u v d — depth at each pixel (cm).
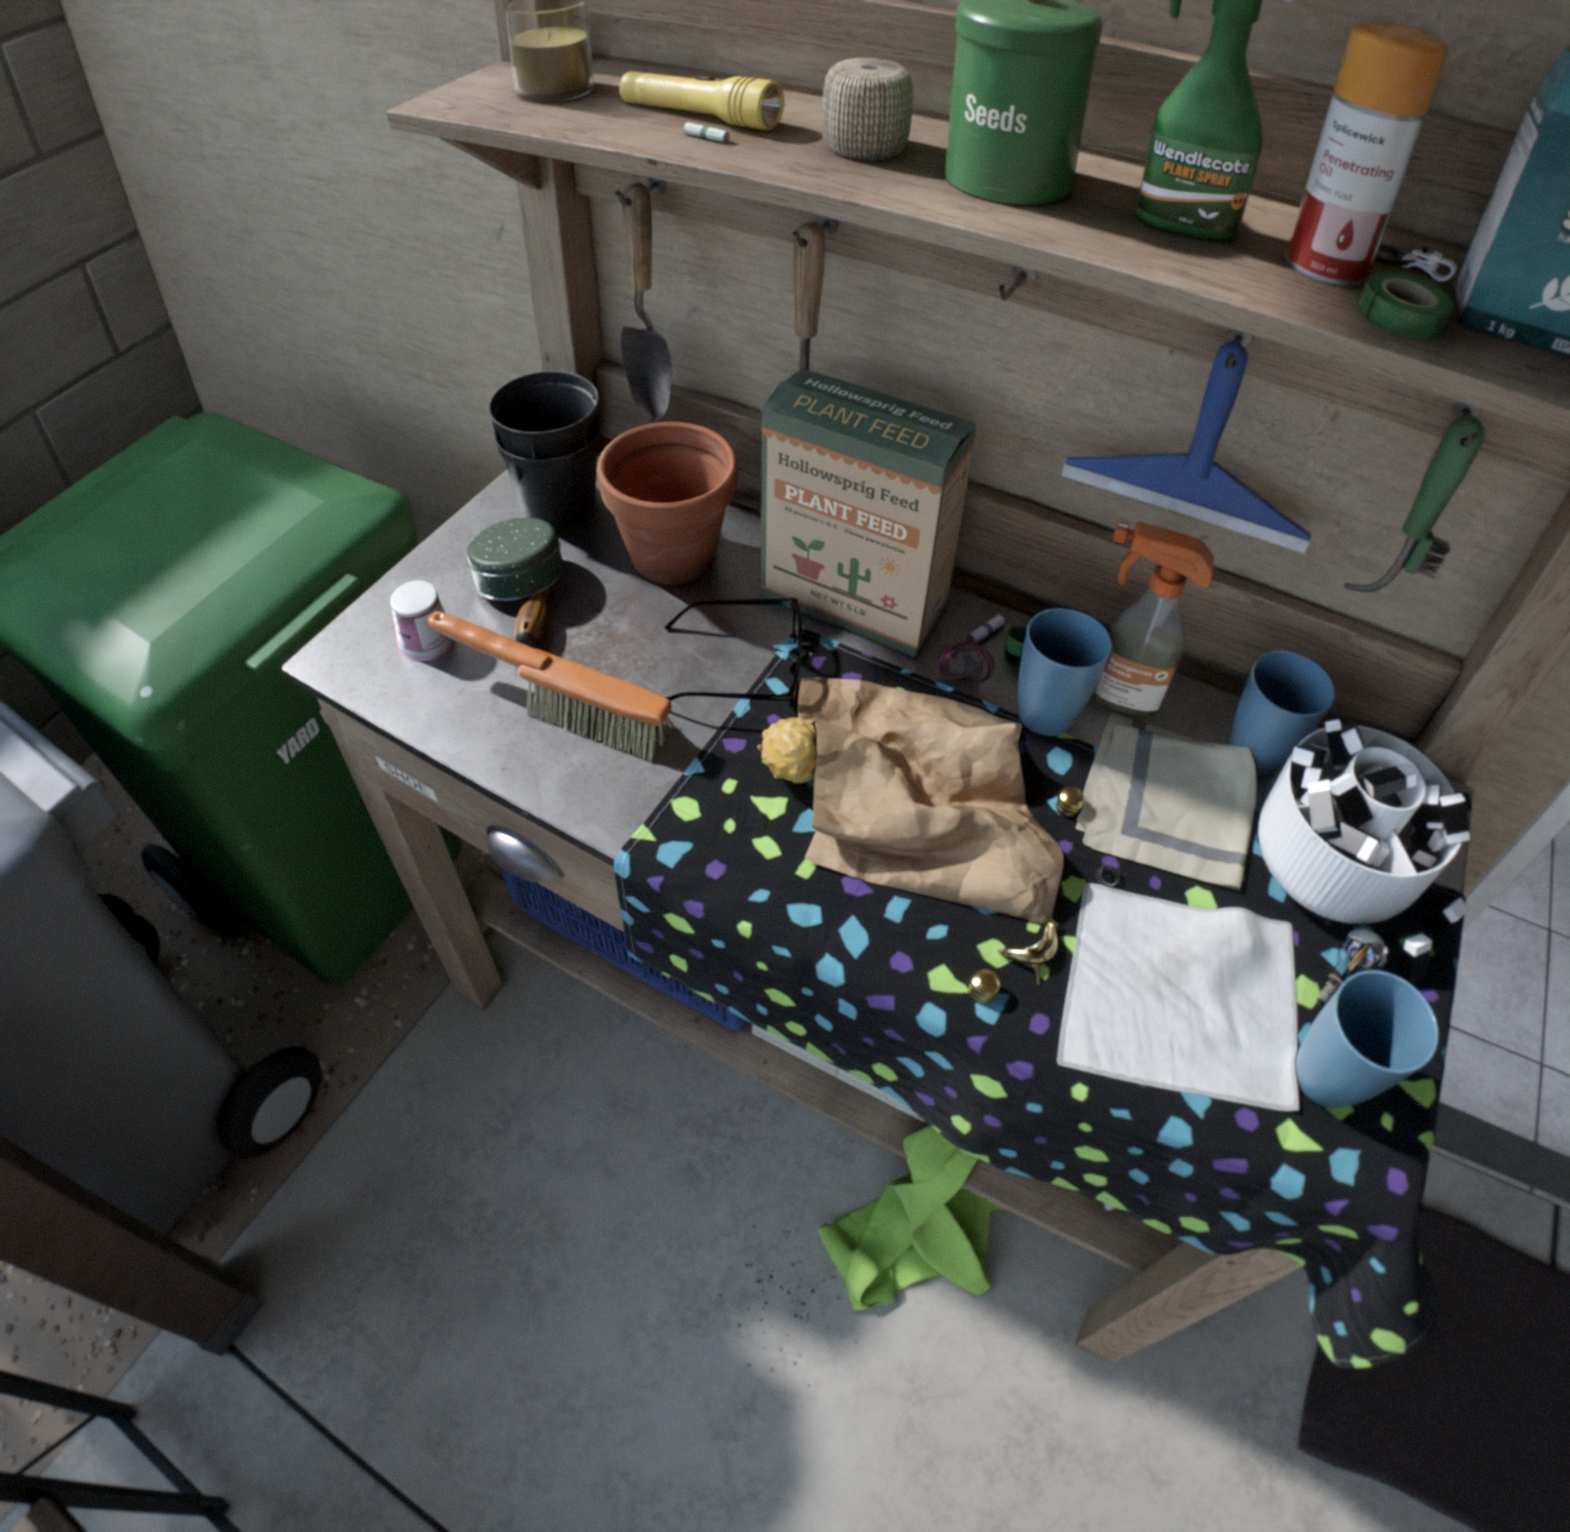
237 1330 135.0
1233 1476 121.0
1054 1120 84.2
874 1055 95.8
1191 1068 81.3
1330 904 86.8
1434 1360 128.4
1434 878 84.4
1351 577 102.2
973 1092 88.2
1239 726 101.0
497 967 182.0
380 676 114.9
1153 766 103.8
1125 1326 119.6
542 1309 140.5
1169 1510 118.7
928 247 102.5
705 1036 149.4
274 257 166.2
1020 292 100.2
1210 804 100.2
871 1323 138.7
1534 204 60.4
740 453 134.1
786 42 99.4
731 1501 122.1
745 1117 162.3
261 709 129.7
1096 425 108.4
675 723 109.9
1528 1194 144.4
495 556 119.3
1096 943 90.3
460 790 110.2
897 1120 139.5
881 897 94.8
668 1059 169.7
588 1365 134.9
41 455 182.5
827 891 95.3
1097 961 89.0
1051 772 104.3
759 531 131.3
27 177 161.2
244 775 131.4
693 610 121.7
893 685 113.0
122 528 133.0
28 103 156.4
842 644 117.5
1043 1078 82.3
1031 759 105.6
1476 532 91.7
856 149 85.3
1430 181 74.5
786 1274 144.2
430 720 110.4
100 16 151.3
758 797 103.1
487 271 142.1
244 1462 123.6
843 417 103.1
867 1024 91.9
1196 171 72.5
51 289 172.8
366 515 135.4
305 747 141.0
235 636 120.5
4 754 108.7
